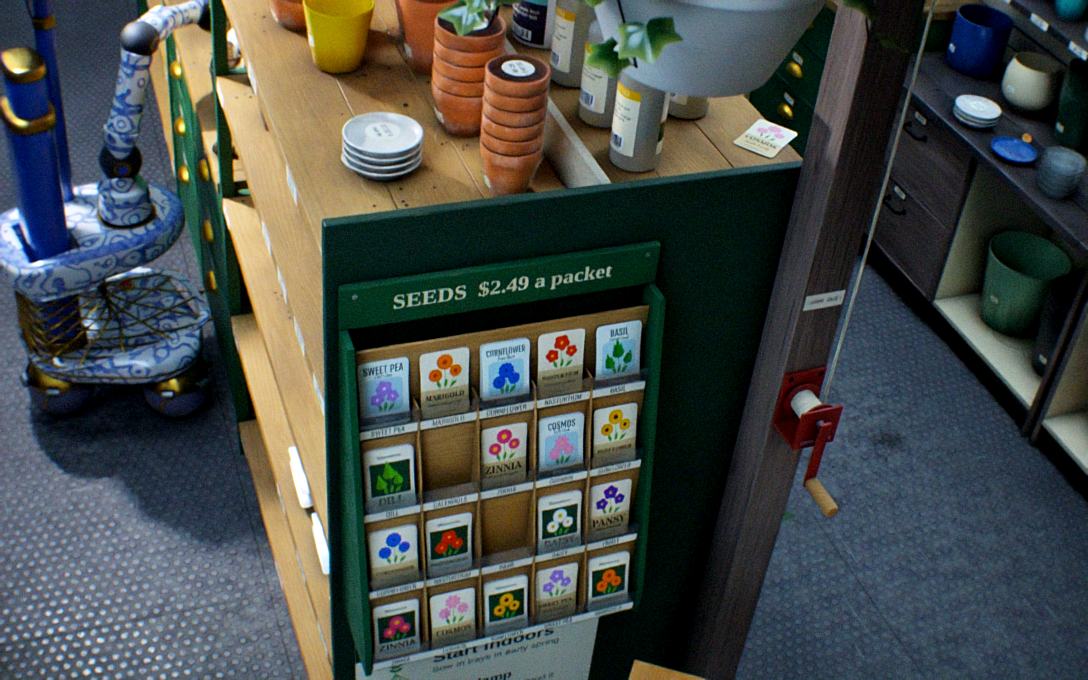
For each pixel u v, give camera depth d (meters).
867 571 3.509
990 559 3.592
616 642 2.684
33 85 3.013
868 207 2.068
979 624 3.392
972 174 4.101
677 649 2.792
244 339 3.233
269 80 2.322
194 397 3.603
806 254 2.104
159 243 3.424
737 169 2.057
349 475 2.005
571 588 2.276
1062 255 4.235
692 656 2.756
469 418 2.035
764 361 2.285
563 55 2.385
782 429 2.277
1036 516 3.753
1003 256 4.336
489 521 2.152
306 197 2.032
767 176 2.072
